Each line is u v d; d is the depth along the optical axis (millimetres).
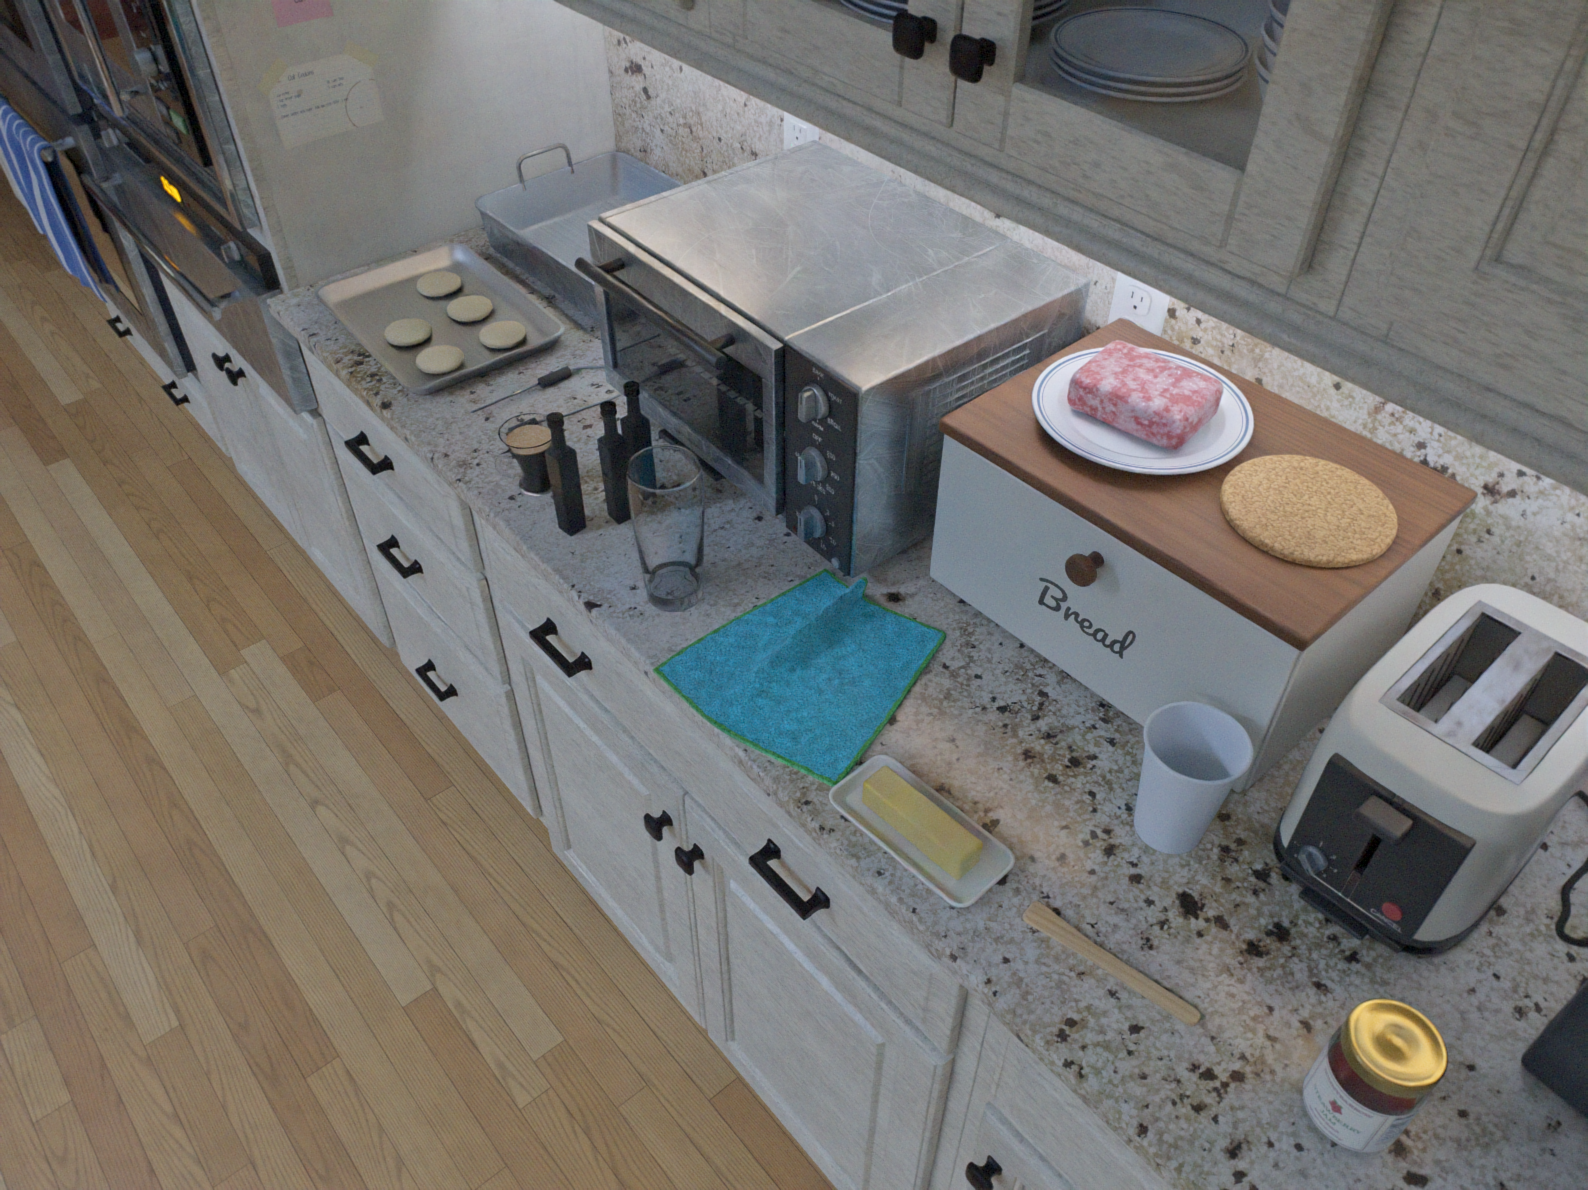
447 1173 1789
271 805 2267
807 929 1302
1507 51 665
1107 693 1207
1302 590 1023
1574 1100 906
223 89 1615
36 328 3469
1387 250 788
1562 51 645
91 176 2347
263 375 2019
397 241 1890
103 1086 1884
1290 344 854
